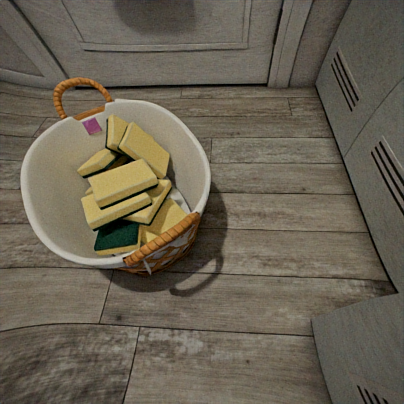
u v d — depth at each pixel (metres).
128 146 0.546
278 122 0.899
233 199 0.709
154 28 0.882
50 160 0.585
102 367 0.489
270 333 0.506
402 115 0.531
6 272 0.618
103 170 0.584
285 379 0.462
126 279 0.588
